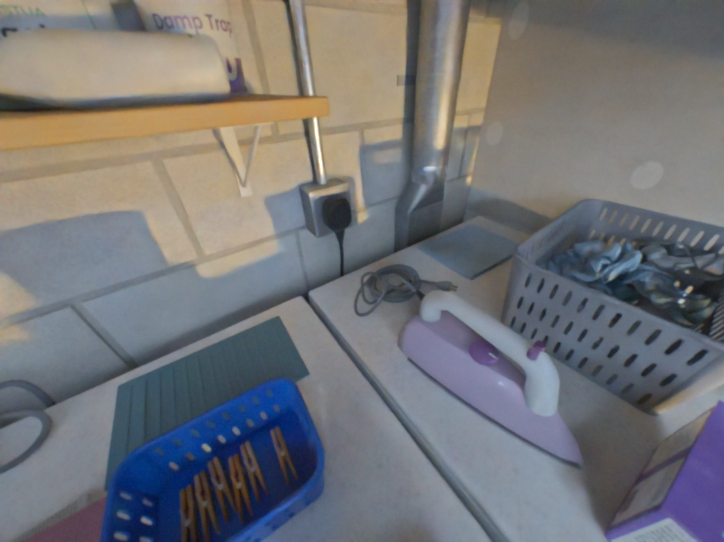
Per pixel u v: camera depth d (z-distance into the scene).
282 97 0.303
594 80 0.608
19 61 0.192
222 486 0.316
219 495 0.310
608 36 0.566
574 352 0.423
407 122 0.681
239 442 0.366
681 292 0.440
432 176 0.683
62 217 0.391
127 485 0.286
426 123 0.619
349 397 0.417
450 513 0.302
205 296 0.574
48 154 0.356
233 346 0.498
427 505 0.308
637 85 0.558
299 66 0.466
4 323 0.409
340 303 0.594
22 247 0.381
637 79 0.555
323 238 0.690
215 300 0.592
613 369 0.386
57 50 0.196
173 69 0.233
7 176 0.346
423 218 0.793
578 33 0.601
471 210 1.008
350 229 0.730
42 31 0.195
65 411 0.413
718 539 0.205
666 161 0.564
